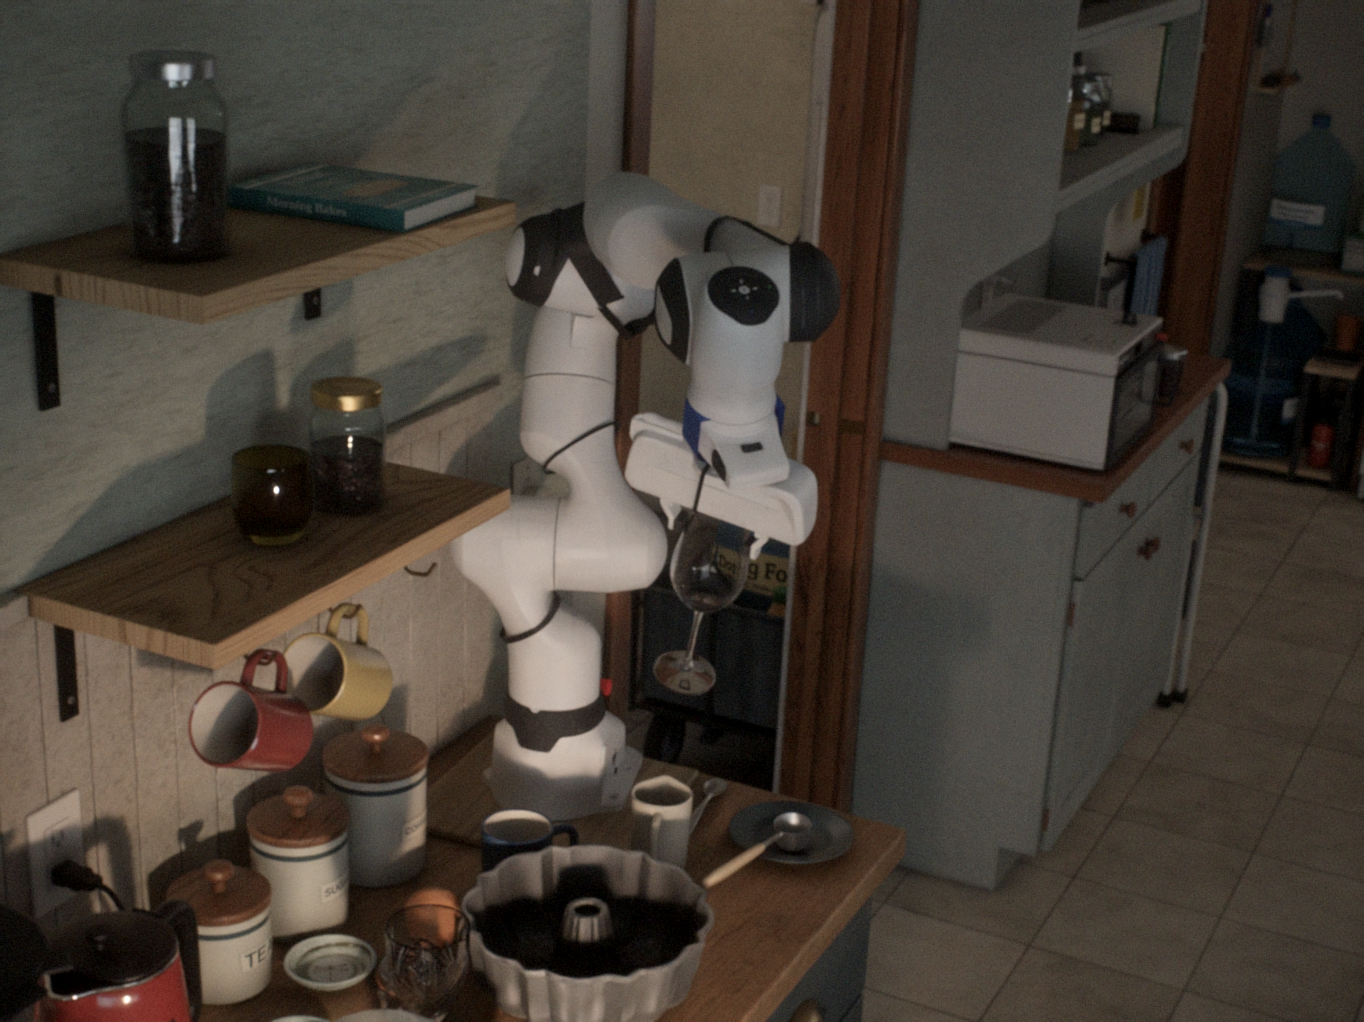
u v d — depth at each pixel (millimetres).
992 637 4010
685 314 1964
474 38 2411
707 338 1923
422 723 2601
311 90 2151
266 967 2122
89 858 2058
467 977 2170
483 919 2165
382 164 2294
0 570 1877
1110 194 4660
